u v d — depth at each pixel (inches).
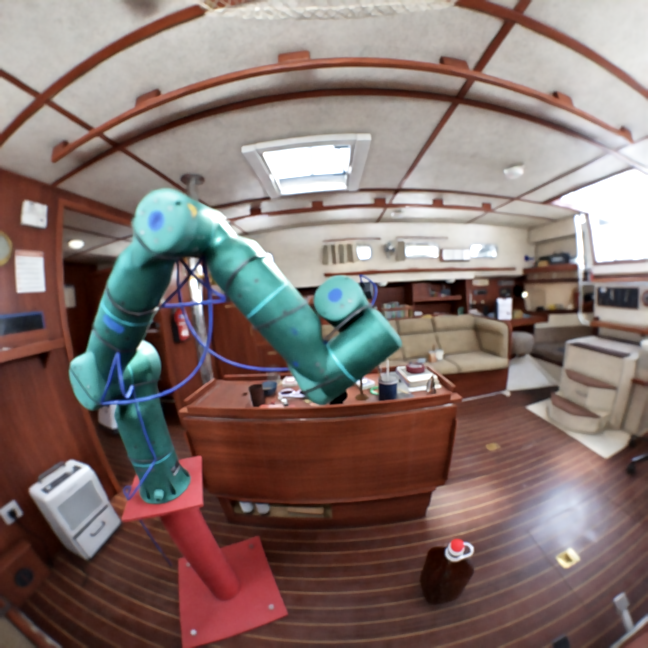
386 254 98.41
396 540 30.66
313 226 94.67
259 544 30.77
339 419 29.62
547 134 26.32
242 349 102.43
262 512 36.25
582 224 60.35
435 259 98.77
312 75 21.31
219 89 21.18
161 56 13.58
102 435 59.62
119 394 14.63
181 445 61.38
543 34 9.55
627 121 14.60
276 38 15.15
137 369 16.56
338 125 32.50
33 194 22.52
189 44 13.36
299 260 99.36
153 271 11.70
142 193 42.95
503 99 21.72
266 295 14.09
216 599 19.35
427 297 112.40
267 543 31.45
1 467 14.02
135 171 33.82
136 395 16.72
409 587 21.48
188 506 16.47
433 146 37.87
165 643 10.93
